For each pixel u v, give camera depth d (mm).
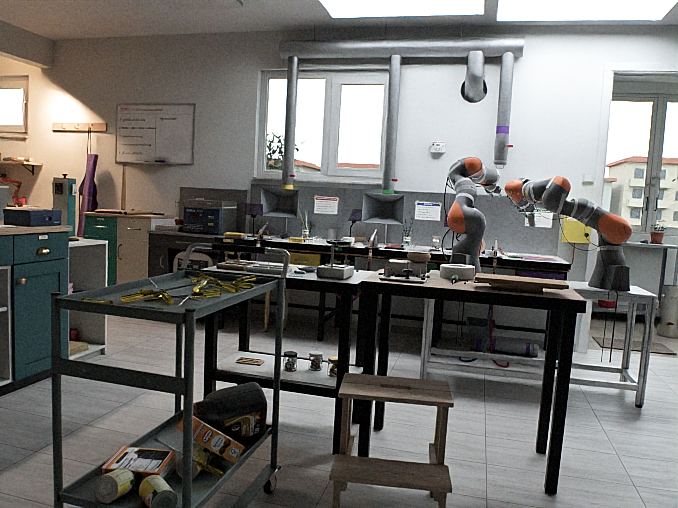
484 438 2668
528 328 4457
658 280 5983
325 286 2340
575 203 3275
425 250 4103
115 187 5416
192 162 5157
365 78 4741
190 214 4694
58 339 1469
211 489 1577
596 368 3555
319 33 4761
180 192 5216
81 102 5439
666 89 5803
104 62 5334
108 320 4652
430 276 2517
